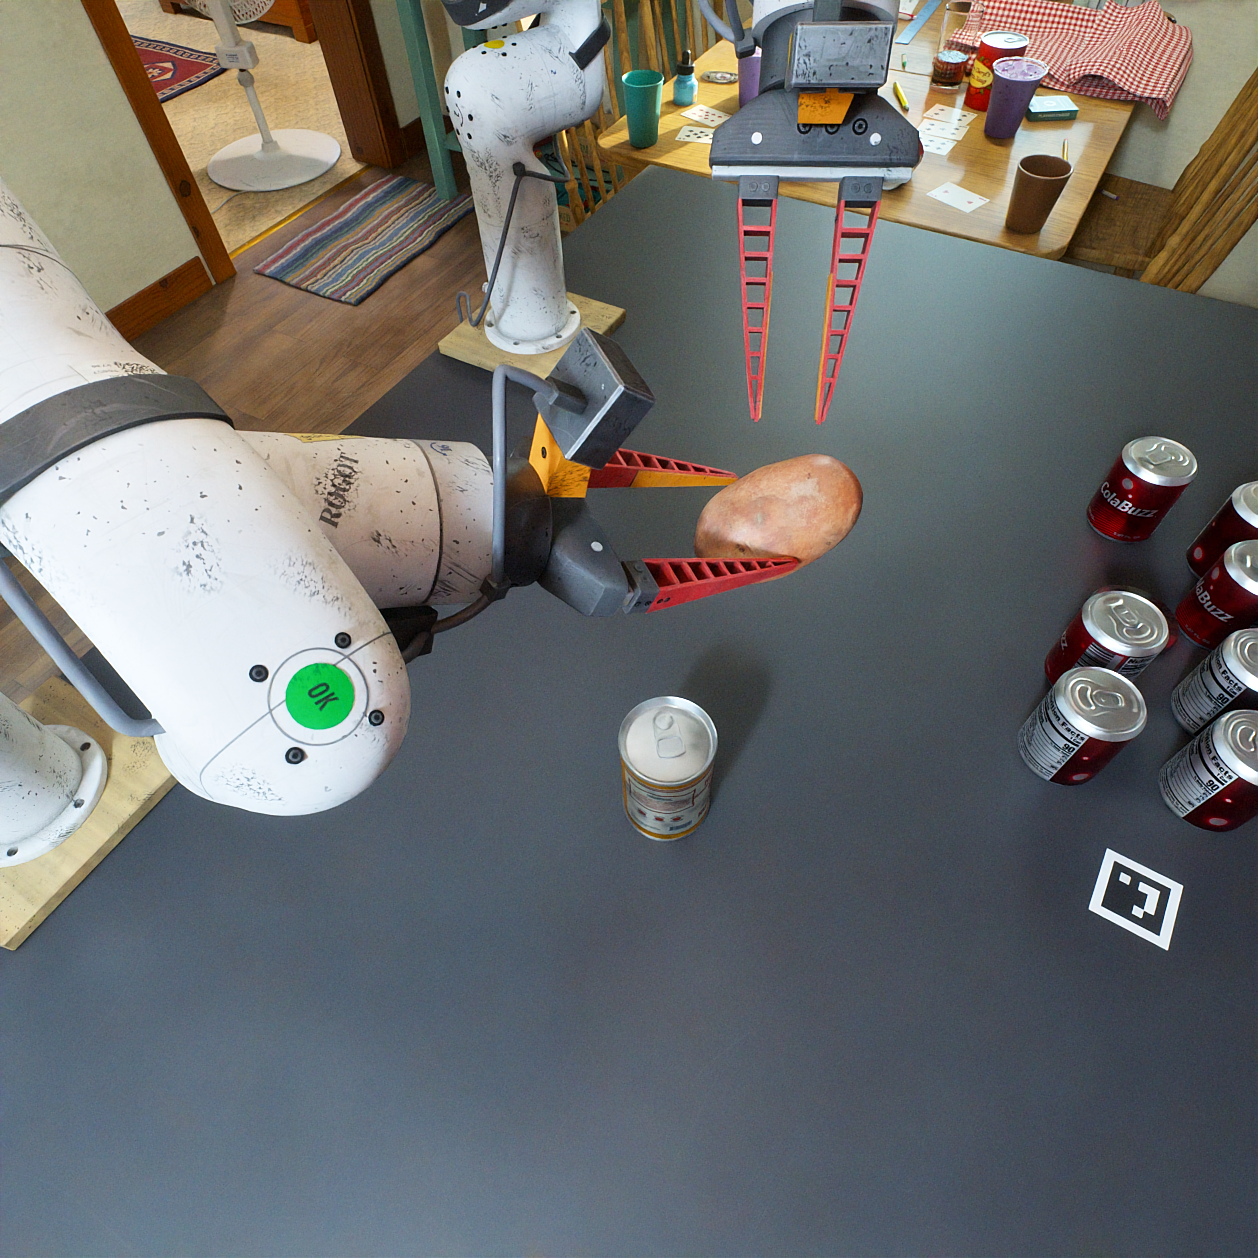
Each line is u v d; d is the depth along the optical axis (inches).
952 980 22.91
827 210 48.49
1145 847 25.00
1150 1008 22.33
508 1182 20.43
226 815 26.57
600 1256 19.50
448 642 30.44
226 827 26.32
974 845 25.20
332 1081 21.89
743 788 26.57
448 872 25.21
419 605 14.22
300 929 24.31
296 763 9.49
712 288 43.94
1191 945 23.27
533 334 39.60
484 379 39.83
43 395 9.40
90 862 25.33
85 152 87.35
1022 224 51.92
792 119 16.64
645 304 43.23
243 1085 21.90
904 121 16.49
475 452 13.95
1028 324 41.13
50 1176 20.80
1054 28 71.07
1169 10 75.72
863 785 26.51
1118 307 41.76
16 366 9.69
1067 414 36.98
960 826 25.58
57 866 25.03
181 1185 20.60
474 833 25.94
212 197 120.91
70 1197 20.52
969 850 25.11
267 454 11.80
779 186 57.17
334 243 111.36
